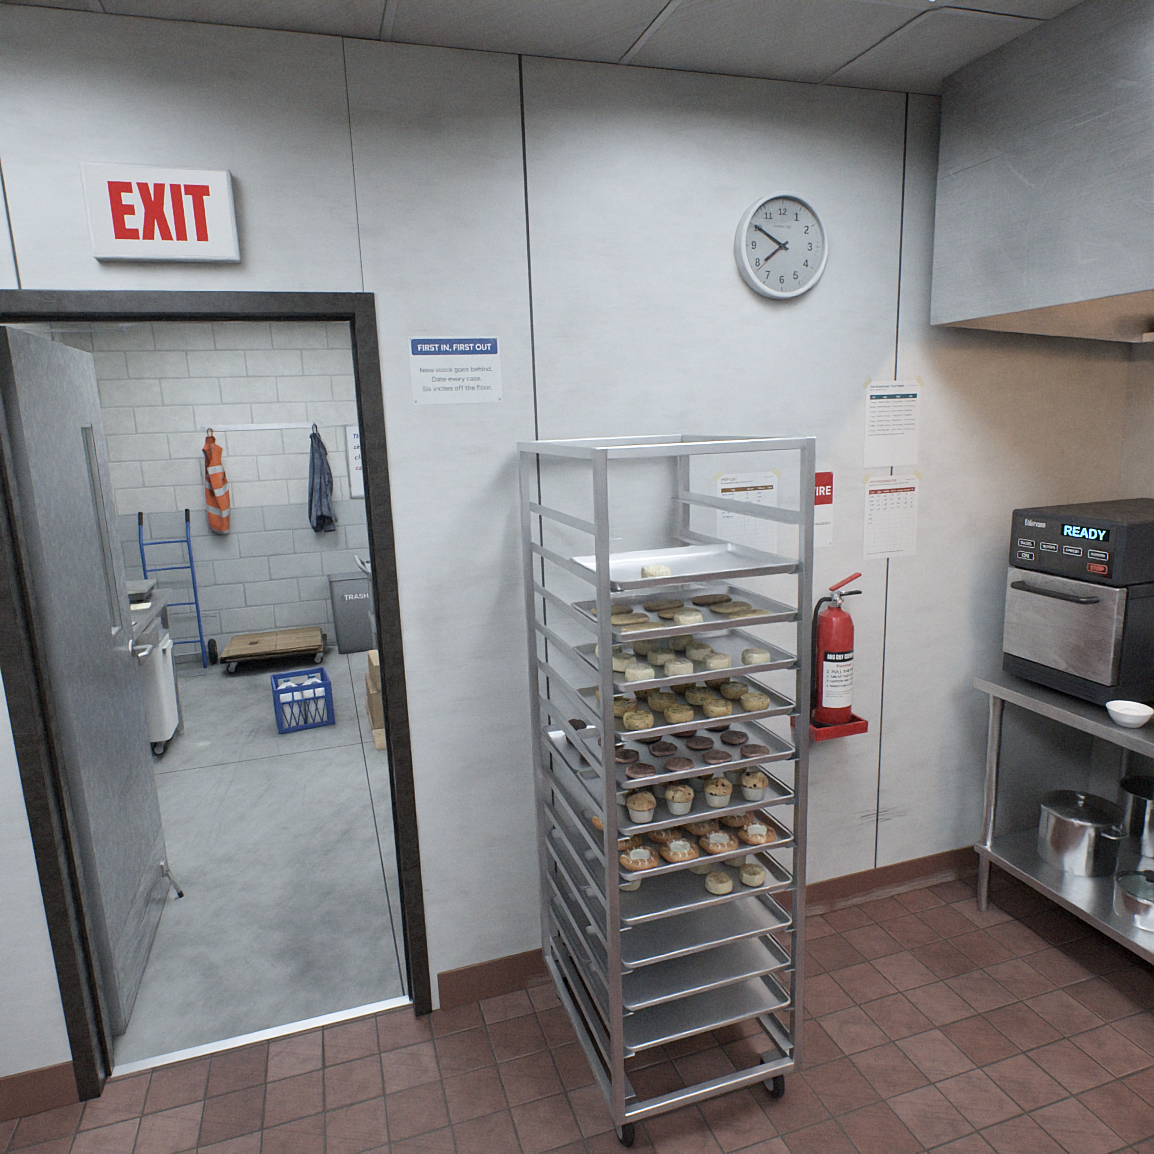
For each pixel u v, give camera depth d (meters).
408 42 2.016
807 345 2.510
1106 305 2.689
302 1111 2.168
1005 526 2.879
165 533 6.182
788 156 2.381
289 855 3.463
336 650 6.576
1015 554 2.649
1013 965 2.625
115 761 2.647
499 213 2.158
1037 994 2.495
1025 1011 2.426
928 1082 2.185
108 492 2.897
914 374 2.649
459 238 2.138
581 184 2.211
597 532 1.662
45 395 2.305
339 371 6.360
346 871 3.322
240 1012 2.543
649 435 2.401
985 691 2.731
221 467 6.115
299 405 6.314
